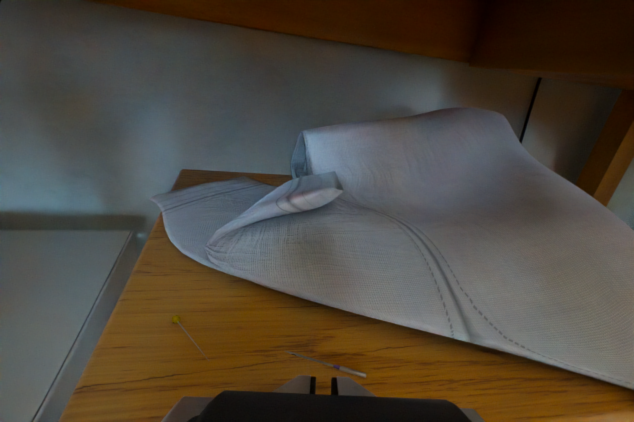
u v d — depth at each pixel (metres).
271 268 0.203
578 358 0.170
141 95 0.501
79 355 0.304
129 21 0.459
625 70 0.306
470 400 0.149
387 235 0.237
